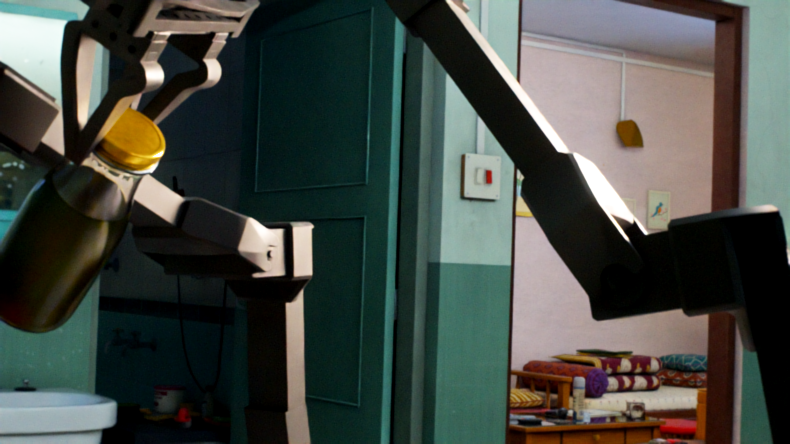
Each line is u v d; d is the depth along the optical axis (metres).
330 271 3.782
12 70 0.697
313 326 3.848
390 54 3.570
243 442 4.184
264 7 4.207
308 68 3.947
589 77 8.018
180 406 4.764
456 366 3.472
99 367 5.811
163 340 5.179
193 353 4.918
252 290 0.943
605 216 0.520
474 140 3.513
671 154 8.417
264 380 0.946
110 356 5.695
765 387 0.525
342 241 3.734
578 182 0.535
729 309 0.506
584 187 0.530
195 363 4.897
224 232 0.843
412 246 3.495
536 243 7.764
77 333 2.883
